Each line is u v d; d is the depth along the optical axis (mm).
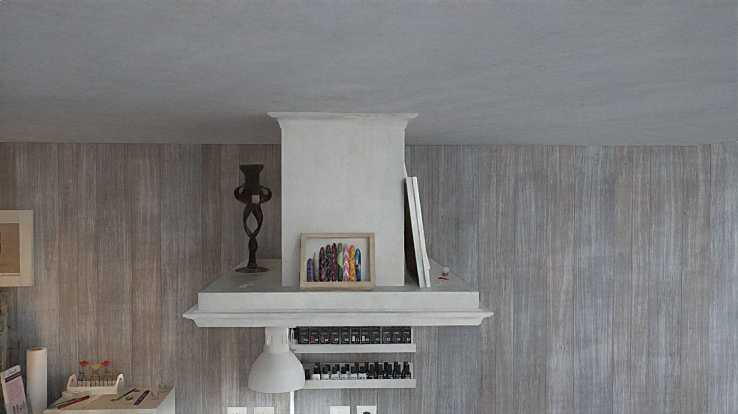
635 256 2787
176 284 2713
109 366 2712
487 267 2763
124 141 2608
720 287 2805
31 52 966
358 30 825
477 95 1366
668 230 2789
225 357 2730
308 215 1684
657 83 1221
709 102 1476
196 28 819
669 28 818
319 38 868
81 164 2685
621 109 1593
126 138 2464
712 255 2799
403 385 2651
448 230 2752
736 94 1359
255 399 2739
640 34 847
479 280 2763
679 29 823
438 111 1631
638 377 2801
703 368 2811
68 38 877
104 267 2700
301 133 1678
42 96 1404
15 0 707
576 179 2768
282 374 2046
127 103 1504
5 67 1083
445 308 1599
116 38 874
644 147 2775
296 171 1680
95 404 2495
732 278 2805
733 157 2792
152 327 2714
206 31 833
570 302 2781
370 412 2750
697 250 2796
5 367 2586
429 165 2742
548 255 2772
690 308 2802
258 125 1976
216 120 1845
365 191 1689
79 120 1862
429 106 1538
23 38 879
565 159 2764
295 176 1680
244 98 1416
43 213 2685
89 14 759
